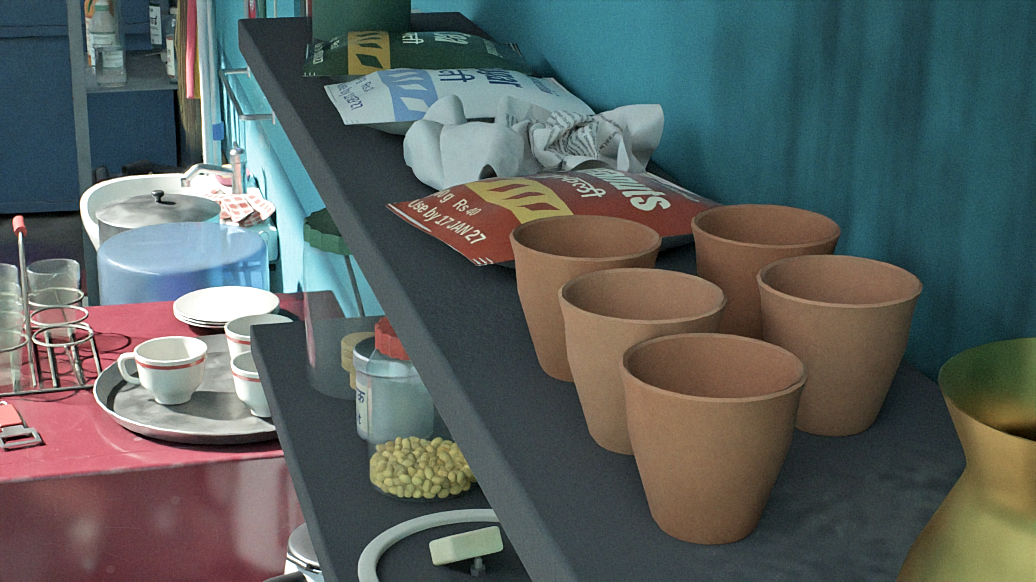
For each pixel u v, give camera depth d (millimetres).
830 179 907
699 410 603
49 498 1796
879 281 746
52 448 1850
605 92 1274
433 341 830
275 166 3366
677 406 606
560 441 720
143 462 1820
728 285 783
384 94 1180
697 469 614
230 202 3421
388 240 979
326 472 1400
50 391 1996
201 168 3536
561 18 1373
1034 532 455
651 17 1163
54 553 1817
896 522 654
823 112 909
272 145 3393
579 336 691
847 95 880
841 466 700
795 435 729
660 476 625
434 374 824
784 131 960
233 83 4087
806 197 938
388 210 1035
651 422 617
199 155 5179
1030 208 717
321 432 1474
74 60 4474
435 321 855
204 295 2258
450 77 1204
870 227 865
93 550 1826
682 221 935
